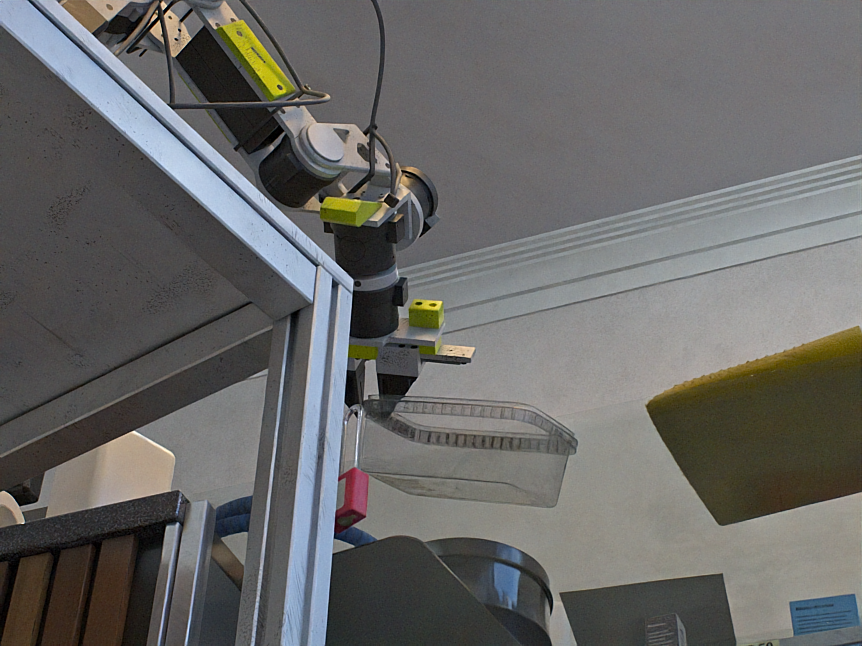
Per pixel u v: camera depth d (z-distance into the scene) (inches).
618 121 148.02
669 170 152.44
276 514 40.73
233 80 57.90
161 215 42.11
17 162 42.86
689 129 148.52
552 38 141.02
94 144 40.29
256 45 58.25
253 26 140.91
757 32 139.94
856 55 141.54
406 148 151.22
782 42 140.68
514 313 158.79
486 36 141.05
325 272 45.58
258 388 165.85
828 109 146.27
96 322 47.65
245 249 42.99
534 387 152.10
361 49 142.51
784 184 152.32
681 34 140.32
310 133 57.31
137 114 40.78
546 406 150.06
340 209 56.59
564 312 156.84
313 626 38.71
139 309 47.16
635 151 150.74
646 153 150.89
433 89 145.74
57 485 60.30
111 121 39.75
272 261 43.57
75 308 47.21
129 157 40.59
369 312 59.29
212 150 42.98
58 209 44.15
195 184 41.81
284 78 58.34
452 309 162.01
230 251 43.07
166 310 47.17
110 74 40.50
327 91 146.24
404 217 59.81
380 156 59.63
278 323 45.05
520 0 138.04
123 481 58.99
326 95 53.88
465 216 157.75
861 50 141.11
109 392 48.53
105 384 48.93
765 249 152.06
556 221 157.94
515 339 156.95
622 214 156.82
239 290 44.26
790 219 152.49
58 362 49.09
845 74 143.17
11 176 43.26
